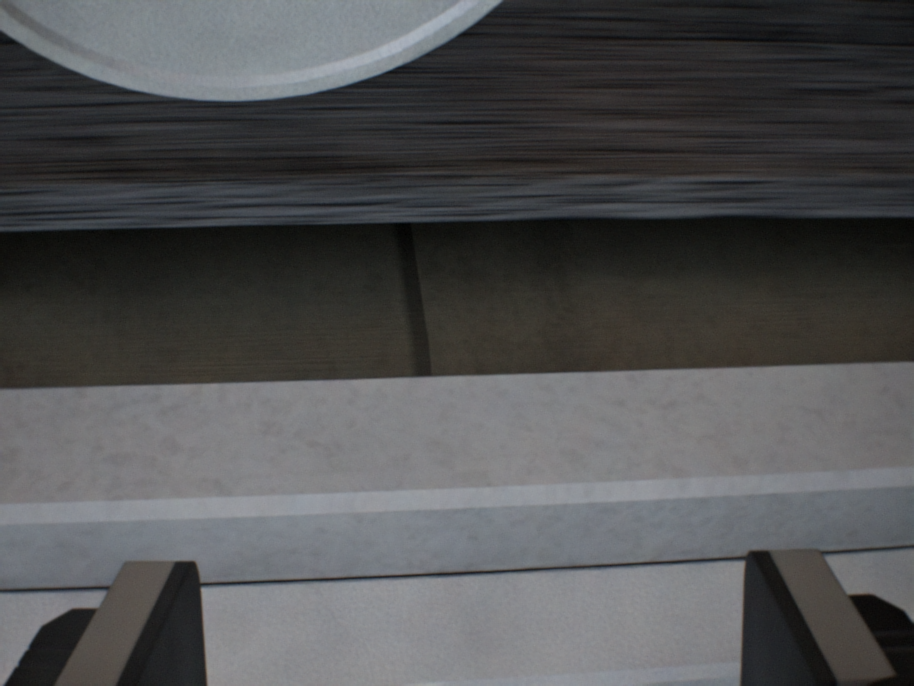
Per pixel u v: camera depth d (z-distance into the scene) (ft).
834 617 0.490
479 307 1.924
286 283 1.916
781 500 1.709
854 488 1.712
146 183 1.698
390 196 1.749
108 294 1.881
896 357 1.955
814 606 0.499
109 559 1.644
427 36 1.353
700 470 1.692
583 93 1.850
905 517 1.763
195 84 1.360
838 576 1.761
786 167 1.804
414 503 1.643
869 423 1.754
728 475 1.691
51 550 1.622
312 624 1.664
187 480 1.624
